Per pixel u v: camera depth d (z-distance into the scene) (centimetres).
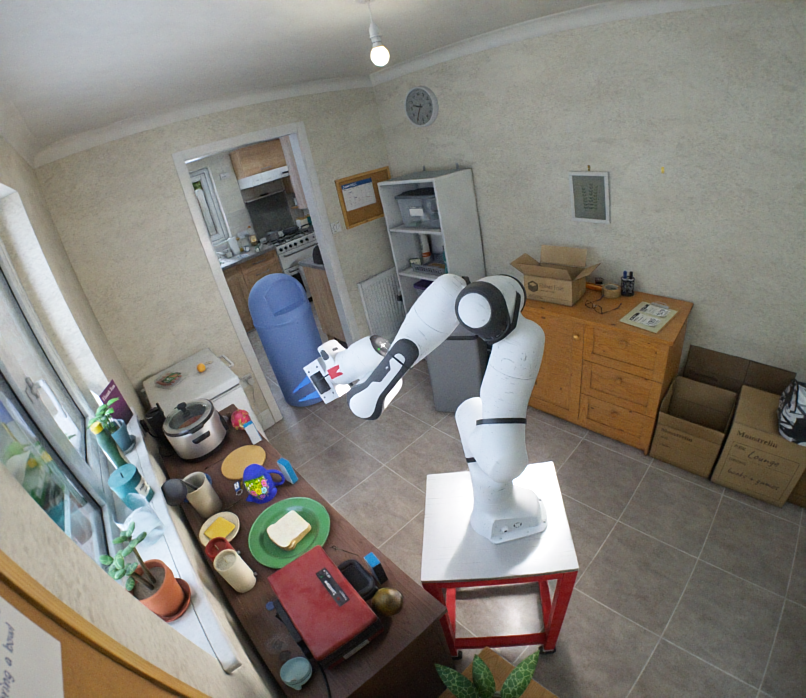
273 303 281.3
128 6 69.6
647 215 183.0
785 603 104.1
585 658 118.6
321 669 73.9
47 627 21.3
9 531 25.7
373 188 308.6
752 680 87.2
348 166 289.5
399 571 95.6
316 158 270.6
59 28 64.3
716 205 152.3
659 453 190.7
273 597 93.5
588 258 223.4
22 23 54.7
